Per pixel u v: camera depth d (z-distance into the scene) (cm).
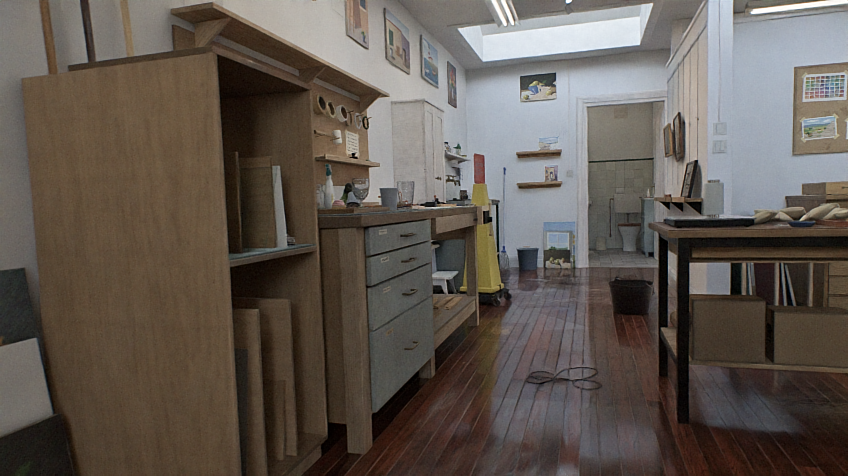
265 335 172.8
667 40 608.5
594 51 644.8
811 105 403.9
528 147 698.5
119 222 146.1
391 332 212.2
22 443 141.4
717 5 360.8
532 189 701.3
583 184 680.9
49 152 151.3
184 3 217.7
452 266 506.6
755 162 418.5
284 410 171.1
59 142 150.0
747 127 418.2
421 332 249.9
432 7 482.7
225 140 190.6
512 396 243.7
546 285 554.3
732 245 199.3
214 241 137.6
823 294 348.5
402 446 197.0
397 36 454.7
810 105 404.1
